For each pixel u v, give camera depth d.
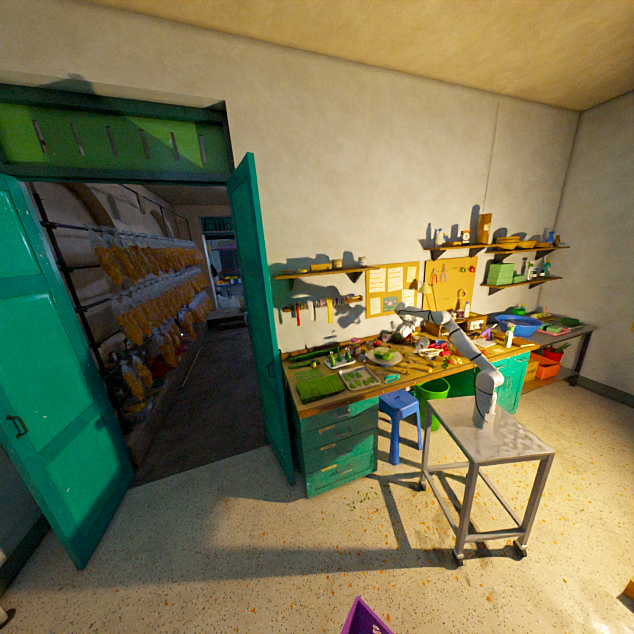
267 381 1.700
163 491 1.754
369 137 1.714
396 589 1.189
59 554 1.411
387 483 1.719
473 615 1.093
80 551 1.323
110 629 1.113
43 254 1.339
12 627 1.137
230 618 1.126
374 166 1.783
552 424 2.168
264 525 1.500
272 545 1.396
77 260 2.386
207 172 1.569
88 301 2.456
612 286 2.330
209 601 1.185
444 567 1.259
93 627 1.122
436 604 1.132
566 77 1.829
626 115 2.099
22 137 1.250
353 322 2.089
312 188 1.670
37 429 1.181
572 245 2.571
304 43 1.392
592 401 2.433
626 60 1.683
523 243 2.348
